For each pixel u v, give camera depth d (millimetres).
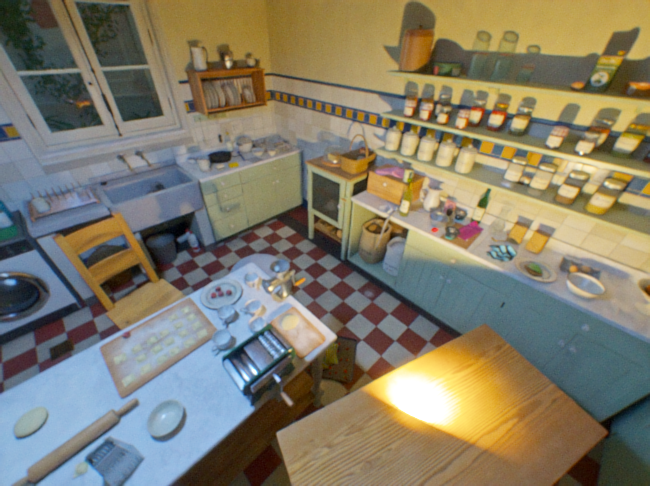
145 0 2344
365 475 846
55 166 2395
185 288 2757
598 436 938
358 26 2327
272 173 3324
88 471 972
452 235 1988
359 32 2343
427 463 872
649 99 1271
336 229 3289
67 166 2449
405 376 1092
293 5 2711
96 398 1164
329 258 3154
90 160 2541
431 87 2114
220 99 2891
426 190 2484
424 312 2565
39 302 2227
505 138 1728
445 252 2055
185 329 1410
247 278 1688
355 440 919
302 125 3336
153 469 979
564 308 1626
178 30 2554
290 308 1536
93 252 2782
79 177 2535
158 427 1073
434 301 2335
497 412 993
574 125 1622
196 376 1244
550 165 1670
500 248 1903
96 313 2500
